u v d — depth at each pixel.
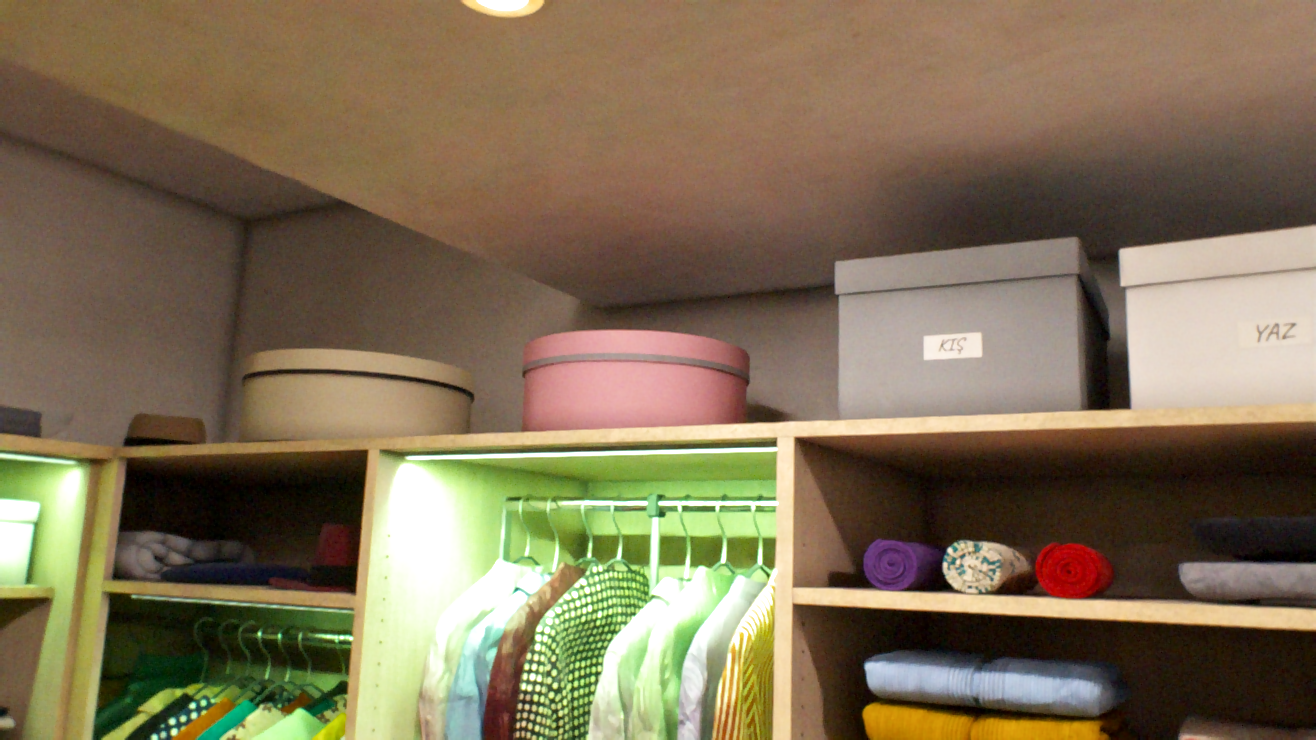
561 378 1.596
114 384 2.473
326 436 1.827
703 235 1.697
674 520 2.034
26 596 1.899
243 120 1.307
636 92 1.192
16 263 2.292
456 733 1.554
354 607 1.610
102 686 2.180
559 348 1.602
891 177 1.421
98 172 2.470
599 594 1.652
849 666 1.431
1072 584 1.184
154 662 2.152
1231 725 1.269
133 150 2.348
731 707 1.347
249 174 2.472
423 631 1.702
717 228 1.660
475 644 1.585
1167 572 1.610
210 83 1.207
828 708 1.355
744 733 1.352
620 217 1.623
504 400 2.298
